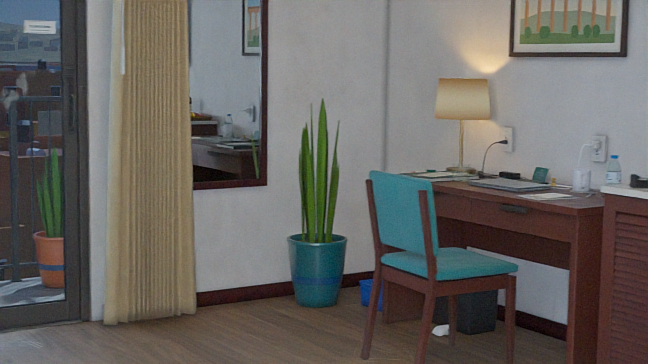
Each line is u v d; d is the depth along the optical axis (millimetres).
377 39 5844
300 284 5397
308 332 4914
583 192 4424
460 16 5335
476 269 4190
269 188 5556
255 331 4920
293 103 5582
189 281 5124
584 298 4034
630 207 3754
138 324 5021
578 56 4630
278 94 5525
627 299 3804
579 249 3988
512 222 4286
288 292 5680
